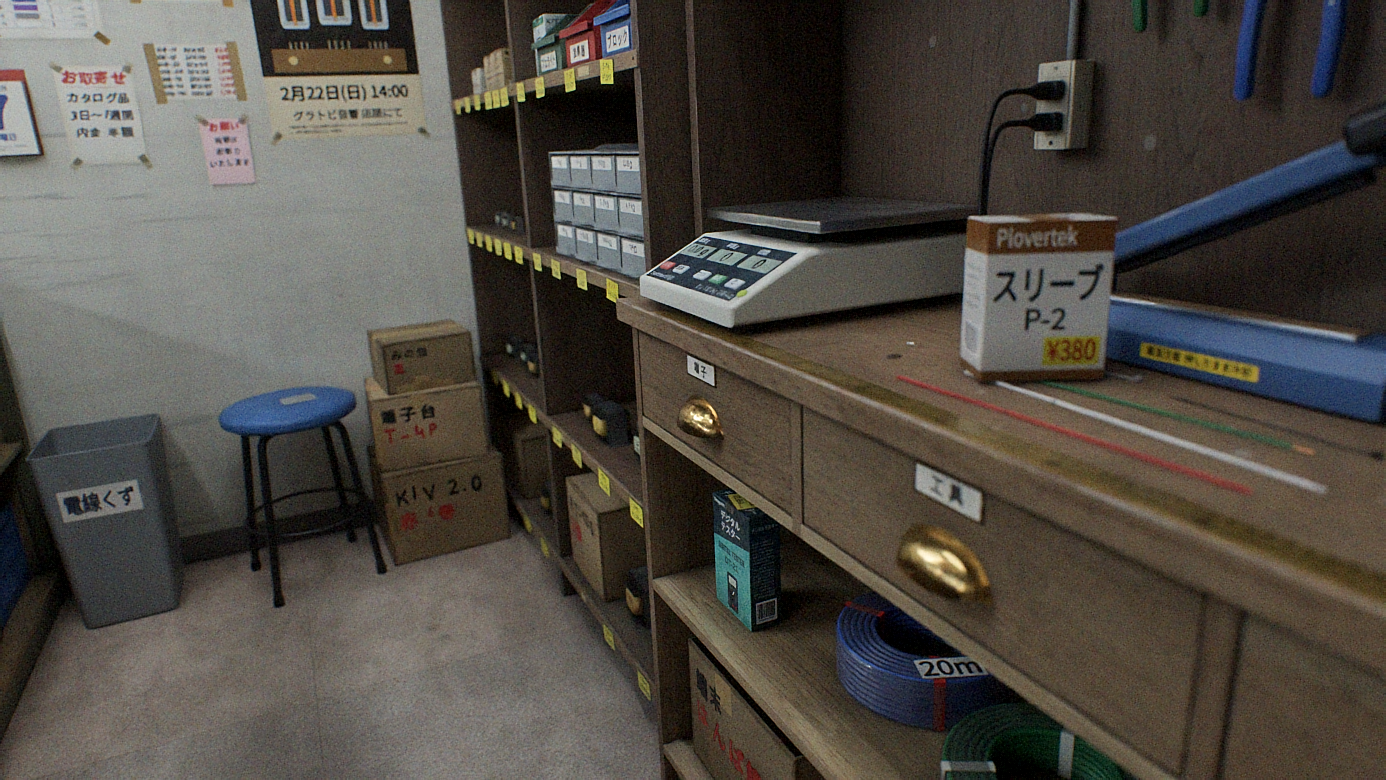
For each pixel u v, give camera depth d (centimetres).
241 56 205.9
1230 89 74.8
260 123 210.8
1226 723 47.8
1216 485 50.8
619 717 158.9
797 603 121.1
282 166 214.9
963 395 69.7
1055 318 70.4
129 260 206.0
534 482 231.7
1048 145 89.7
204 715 165.0
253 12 204.8
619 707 161.7
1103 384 70.8
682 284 103.4
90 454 187.2
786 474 87.7
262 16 205.8
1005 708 90.1
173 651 187.0
